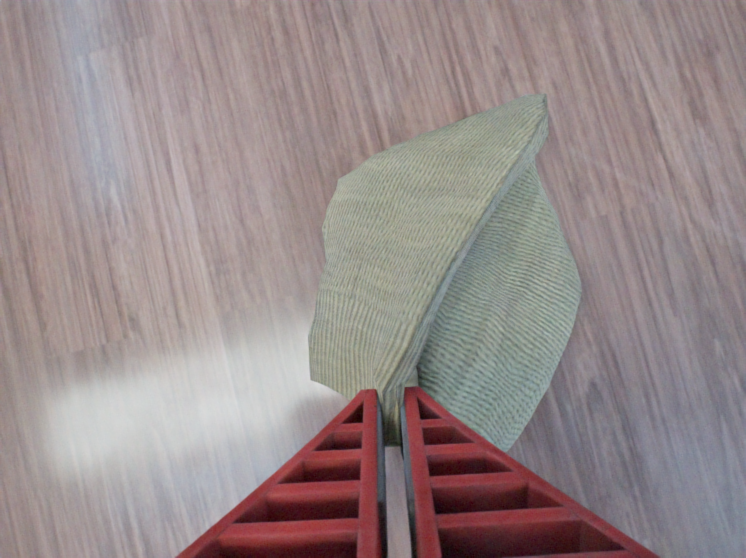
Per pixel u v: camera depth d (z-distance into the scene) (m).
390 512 0.204
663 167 0.206
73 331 0.218
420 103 0.214
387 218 0.168
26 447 0.216
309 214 0.214
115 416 0.214
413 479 0.105
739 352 0.200
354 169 0.197
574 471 0.201
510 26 0.214
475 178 0.149
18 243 0.222
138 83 0.223
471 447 0.115
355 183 0.188
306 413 0.209
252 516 0.101
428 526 0.092
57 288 0.219
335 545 0.093
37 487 0.214
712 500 0.197
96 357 0.216
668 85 0.208
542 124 0.153
